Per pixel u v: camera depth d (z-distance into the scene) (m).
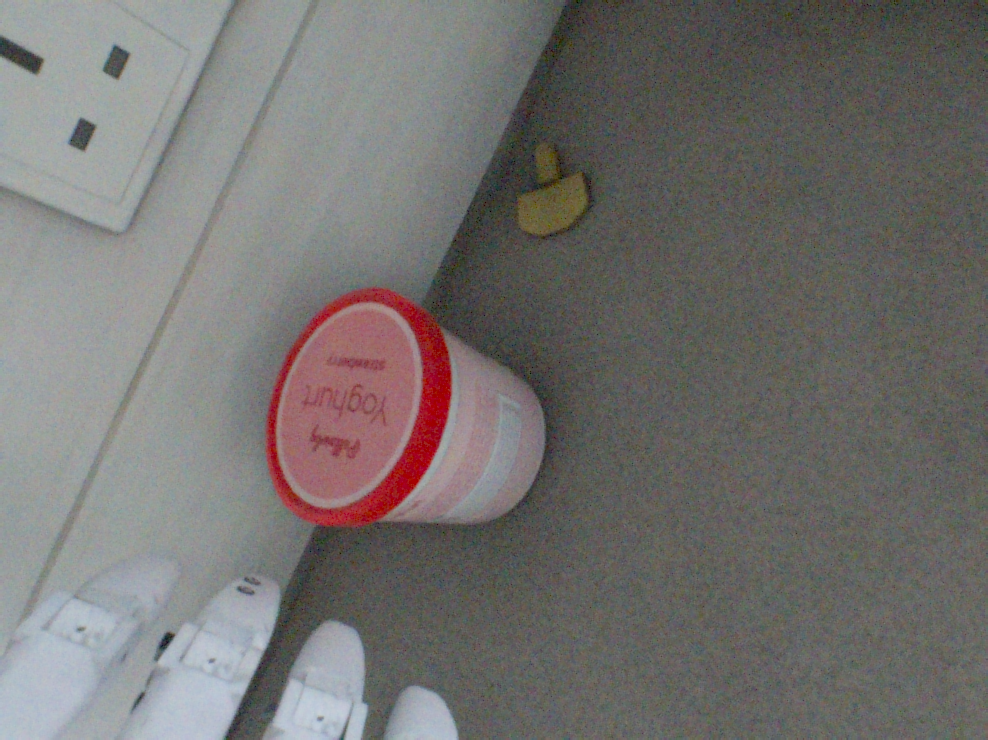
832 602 0.201
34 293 0.221
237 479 0.291
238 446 0.287
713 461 0.231
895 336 0.210
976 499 0.188
